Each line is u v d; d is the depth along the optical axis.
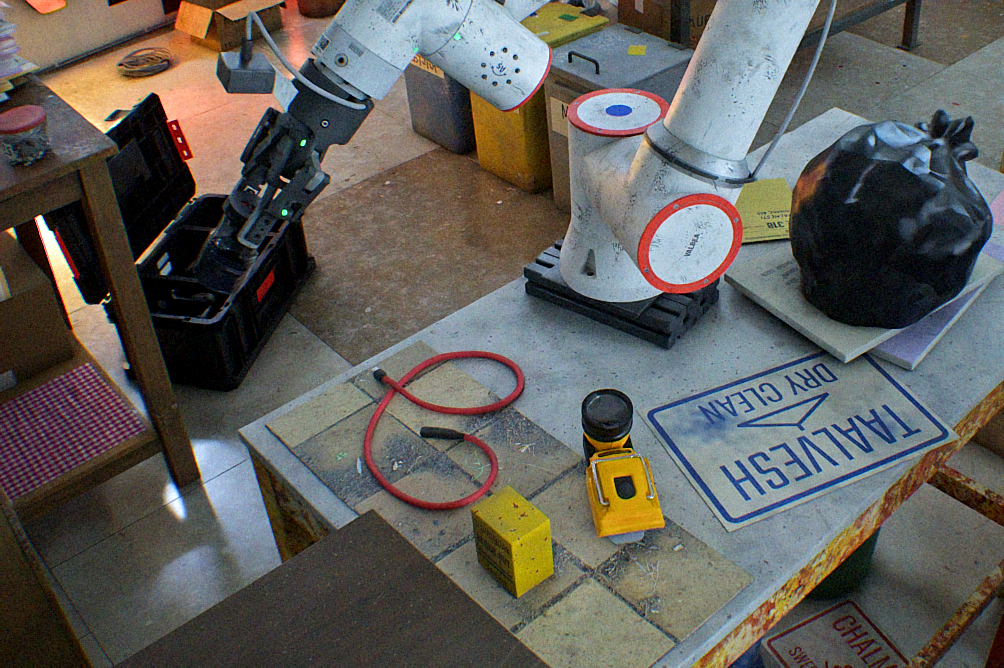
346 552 0.852
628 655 0.953
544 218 3.058
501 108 1.068
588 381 1.269
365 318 2.688
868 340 1.282
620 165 1.186
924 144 1.301
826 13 3.640
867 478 1.131
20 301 2.177
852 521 1.101
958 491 1.943
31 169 1.736
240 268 1.029
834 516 1.089
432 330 1.352
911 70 3.845
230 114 3.640
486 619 0.798
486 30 1.005
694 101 1.101
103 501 2.169
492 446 1.179
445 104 3.293
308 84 0.947
